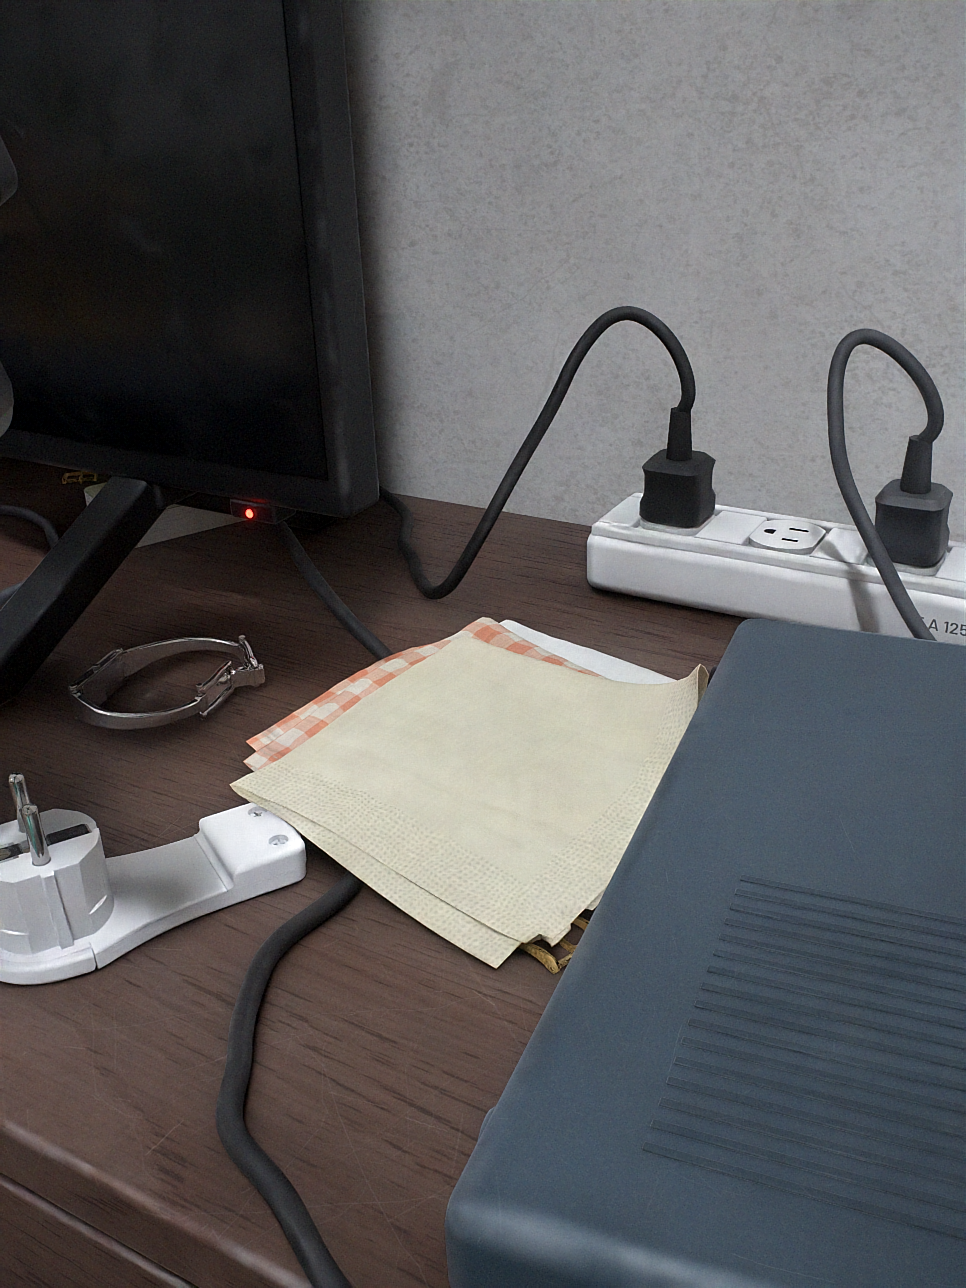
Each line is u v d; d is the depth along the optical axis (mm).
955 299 578
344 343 456
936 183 562
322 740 425
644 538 537
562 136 642
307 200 431
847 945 261
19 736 467
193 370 489
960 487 612
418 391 753
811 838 297
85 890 346
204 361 484
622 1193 209
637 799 391
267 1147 290
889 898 276
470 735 423
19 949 344
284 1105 301
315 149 422
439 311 723
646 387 676
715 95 596
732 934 267
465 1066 311
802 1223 202
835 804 309
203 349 482
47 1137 295
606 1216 205
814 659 379
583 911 363
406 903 362
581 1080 232
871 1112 221
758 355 637
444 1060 313
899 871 284
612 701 432
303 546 628
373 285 738
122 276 488
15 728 473
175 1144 292
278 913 368
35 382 538
